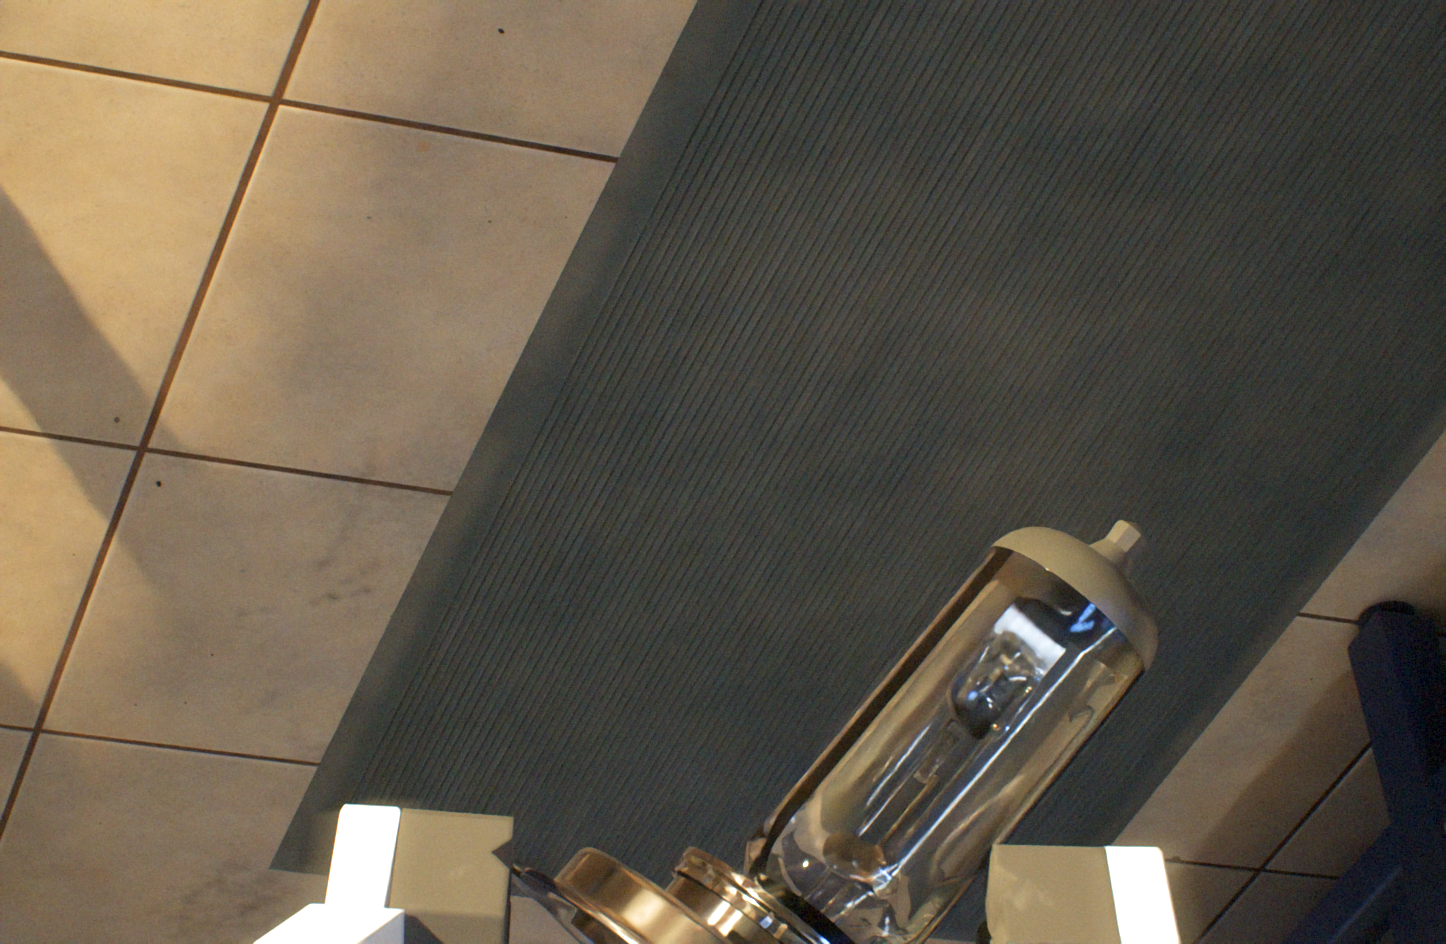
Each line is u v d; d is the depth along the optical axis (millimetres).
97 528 2106
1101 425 2127
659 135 1887
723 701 2316
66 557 2125
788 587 2223
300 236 1923
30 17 1769
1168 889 291
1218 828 2522
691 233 1950
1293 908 2628
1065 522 2203
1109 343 2068
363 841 289
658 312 2000
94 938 2477
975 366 2069
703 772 2381
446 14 1802
